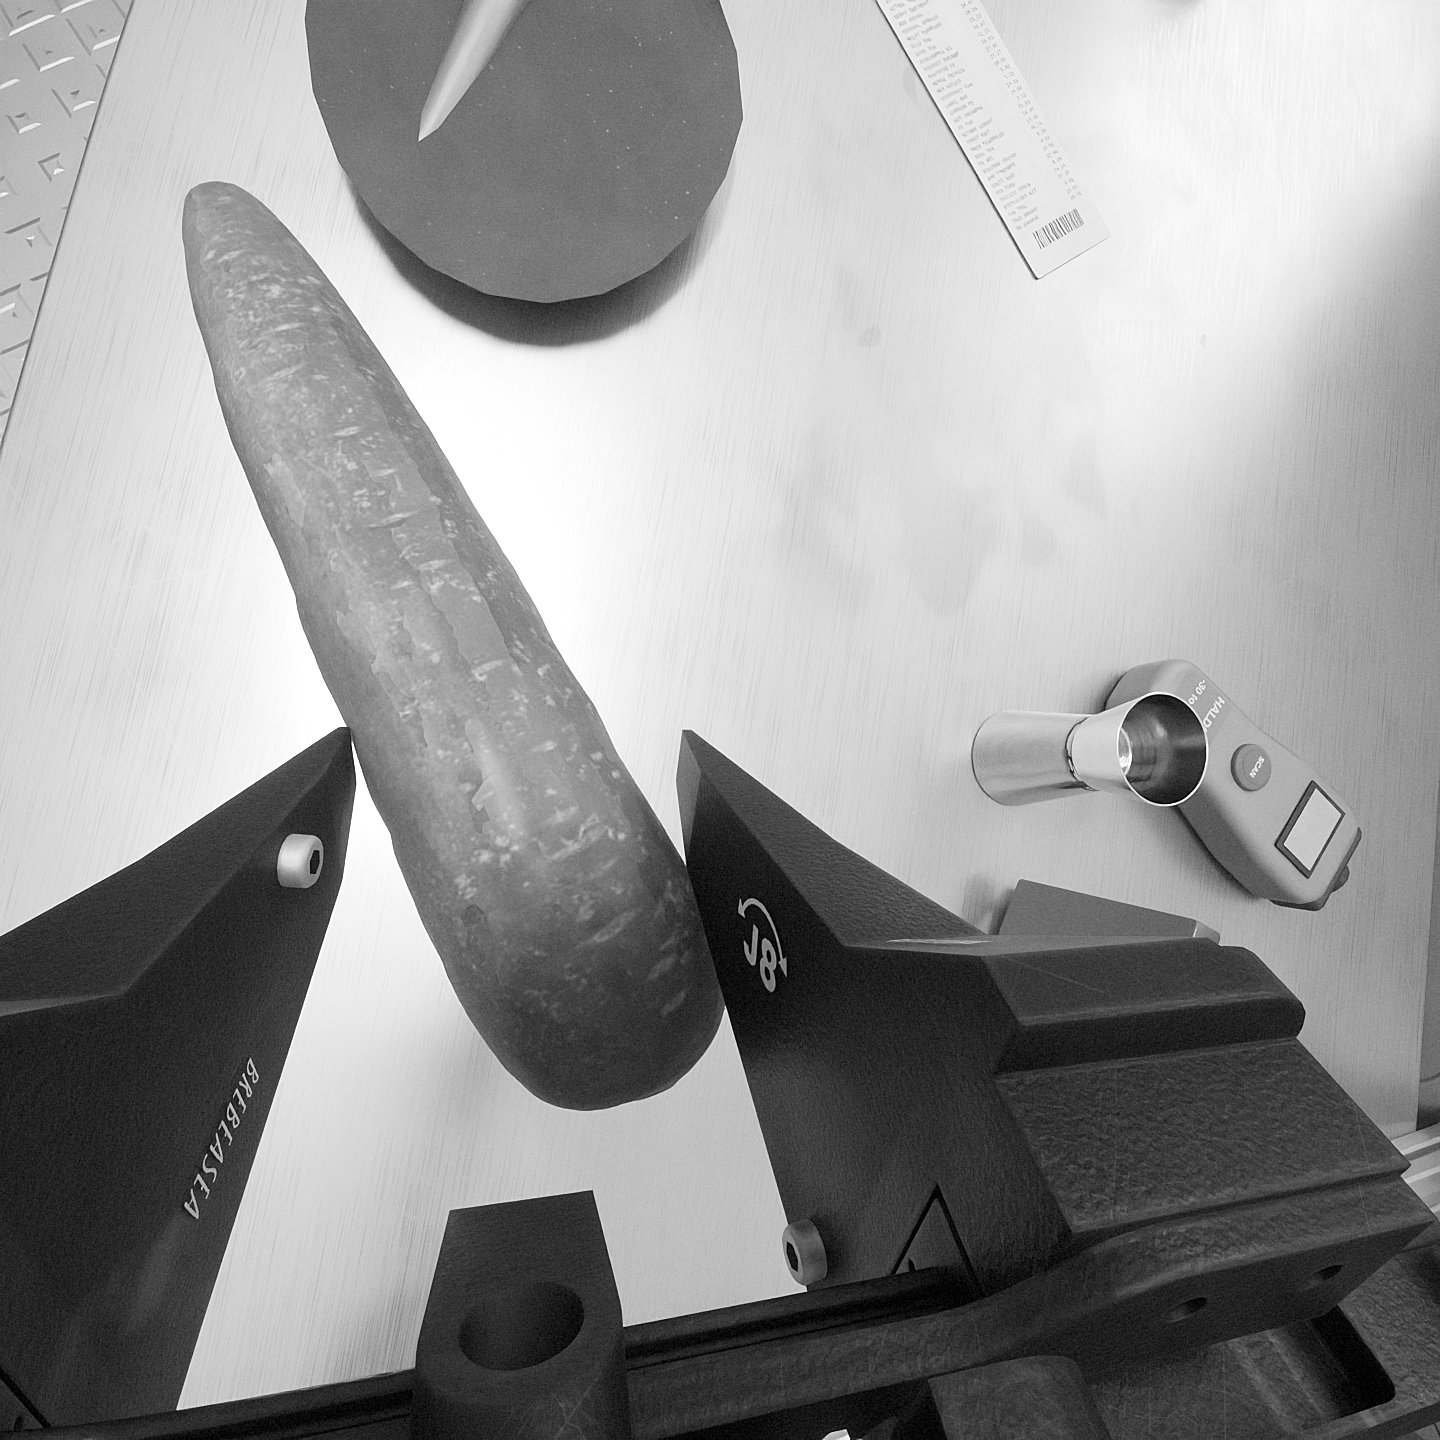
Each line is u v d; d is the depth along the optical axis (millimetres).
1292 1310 59
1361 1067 423
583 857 107
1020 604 384
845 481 363
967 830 369
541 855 105
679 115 325
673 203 321
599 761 116
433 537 113
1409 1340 65
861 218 375
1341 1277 57
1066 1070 59
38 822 273
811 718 352
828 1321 61
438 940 110
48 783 274
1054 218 402
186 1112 73
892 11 385
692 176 324
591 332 336
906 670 366
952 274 386
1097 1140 54
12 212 531
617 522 334
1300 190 452
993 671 378
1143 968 60
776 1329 60
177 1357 75
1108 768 290
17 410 279
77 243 287
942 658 371
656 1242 319
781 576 352
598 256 311
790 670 350
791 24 371
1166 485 413
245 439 115
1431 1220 55
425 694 107
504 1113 307
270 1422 51
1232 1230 52
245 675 293
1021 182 399
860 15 382
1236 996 59
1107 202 414
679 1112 325
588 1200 56
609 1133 317
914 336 378
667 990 108
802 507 357
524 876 104
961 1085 61
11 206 531
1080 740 308
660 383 343
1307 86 459
